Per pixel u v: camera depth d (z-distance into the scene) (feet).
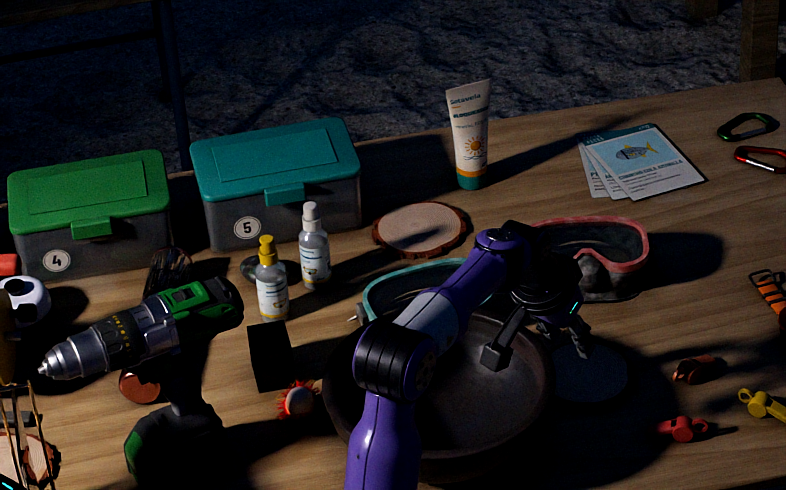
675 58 13.303
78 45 12.992
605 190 8.088
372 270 7.803
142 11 14.345
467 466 6.562
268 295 7.494
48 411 7.315
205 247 8.007
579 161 8.264
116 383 7.405
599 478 6.811
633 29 13.630
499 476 6.861
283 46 13.791
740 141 8.295
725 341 7.308
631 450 6.904
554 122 8.502
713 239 7.787
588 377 7.184
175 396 6.795
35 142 13.118
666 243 7.790
